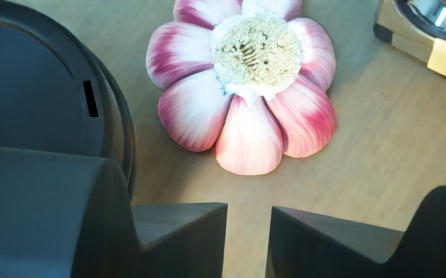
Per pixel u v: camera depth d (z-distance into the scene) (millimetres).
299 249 111
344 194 326
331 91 339
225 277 315
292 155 315
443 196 64
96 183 61
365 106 338
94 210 61
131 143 224
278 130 302
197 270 110
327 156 331
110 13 346
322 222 112
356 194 326
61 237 58
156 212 108
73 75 216
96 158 63
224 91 296
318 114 300
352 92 339
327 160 330
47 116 215
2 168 61
